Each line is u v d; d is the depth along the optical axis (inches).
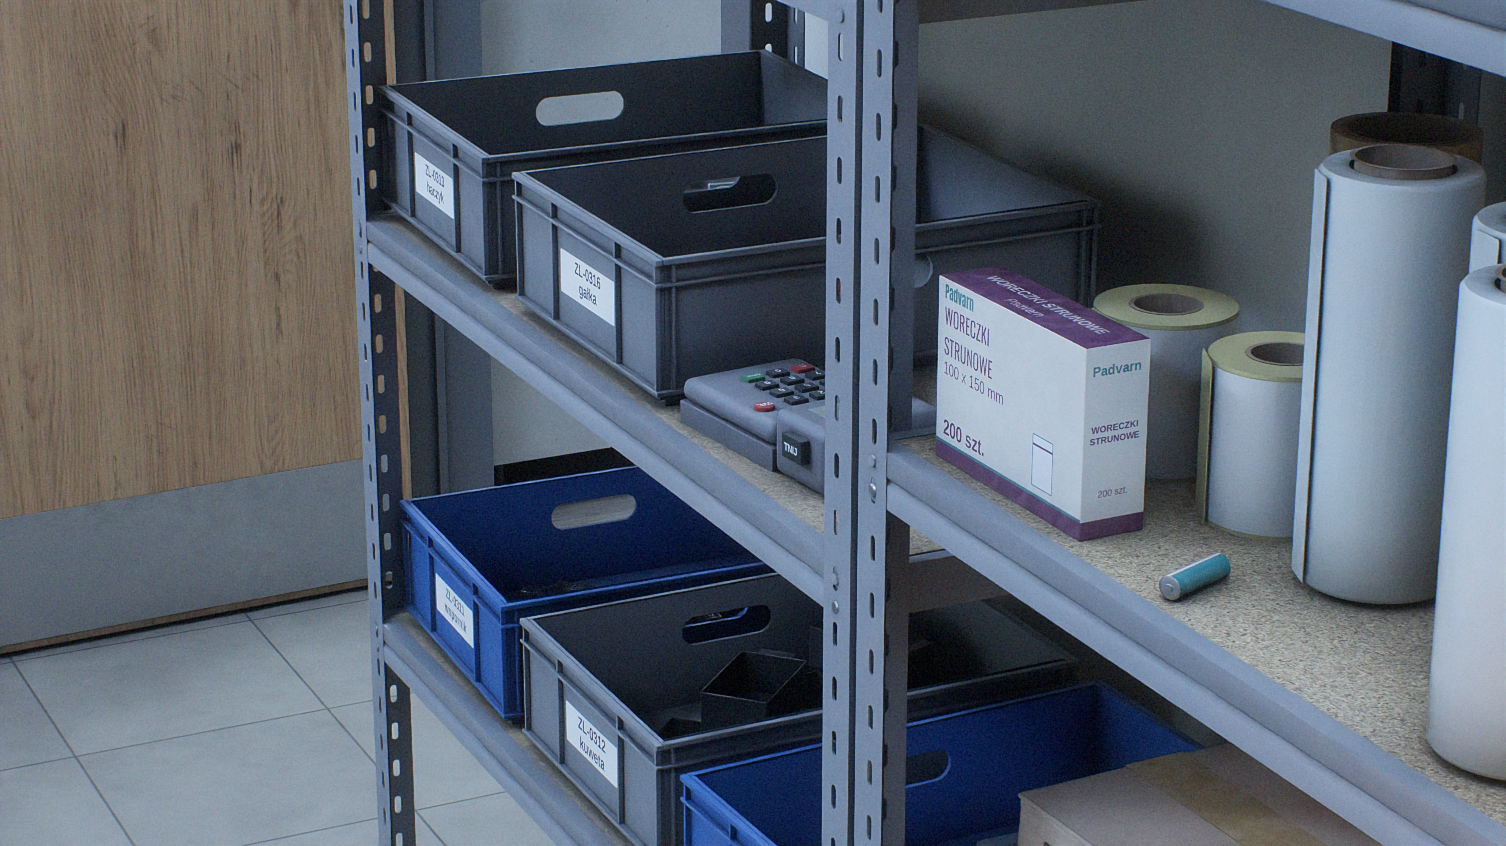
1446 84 85.20
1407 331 67.29
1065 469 73.53
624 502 190.04
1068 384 72.85
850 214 79.08
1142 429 73.34
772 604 111.73
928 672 109.92
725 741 99.48
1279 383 72.28
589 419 97.19
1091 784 83.84
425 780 153.73
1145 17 102.64
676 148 107.25
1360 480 68.59
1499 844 58.78
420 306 175.13
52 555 167.19
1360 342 67.67
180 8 161.86
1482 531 59.78
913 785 100.15
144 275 165.12
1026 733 101.65
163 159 163.77
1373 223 66.75
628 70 117.48
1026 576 73.61
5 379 163.20
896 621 82.57
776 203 106.65
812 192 107.14
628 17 179.87
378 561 118.70
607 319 97.35
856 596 82.33
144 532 169.29
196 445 169.29
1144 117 103.54
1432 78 85.05
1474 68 84.04
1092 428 72.67
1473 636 60.49
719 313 94.47
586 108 180.39
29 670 166.30
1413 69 84.68
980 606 109.43
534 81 116.08
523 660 108.16
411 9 169.76
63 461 166.00
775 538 85.98
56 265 162.72
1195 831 81.24
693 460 90.32
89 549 168.08
